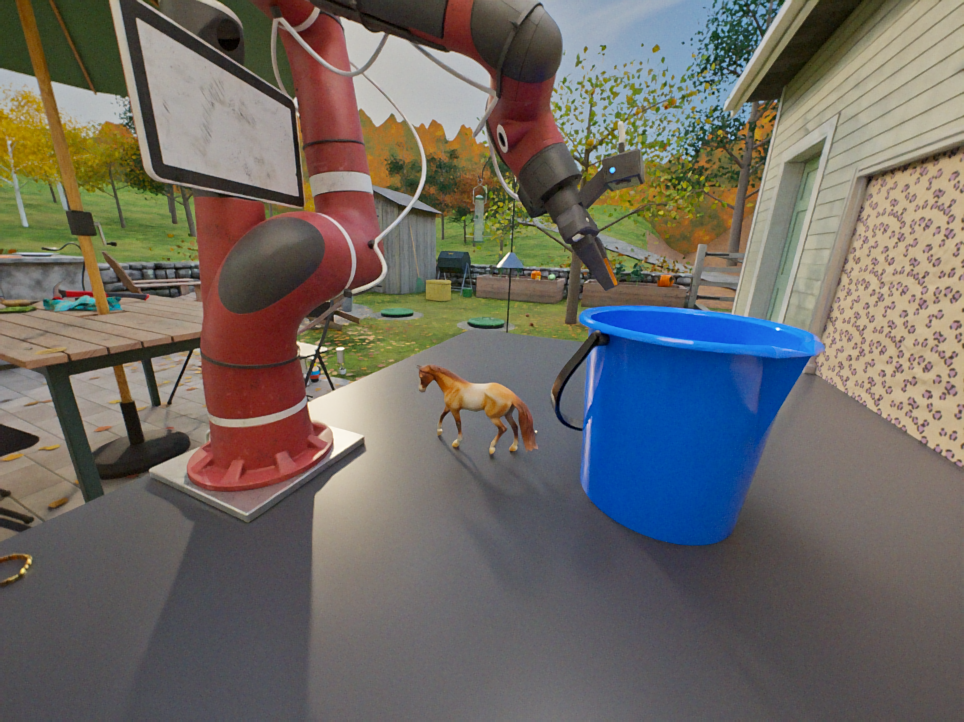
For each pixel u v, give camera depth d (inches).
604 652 12.56
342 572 15.33
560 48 15.50
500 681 11.61
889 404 31.82
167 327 54.15
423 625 13.27
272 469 20.66
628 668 12.09
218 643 12.46
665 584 15.24
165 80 14.33
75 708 10.62
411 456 24.09
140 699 10.87
